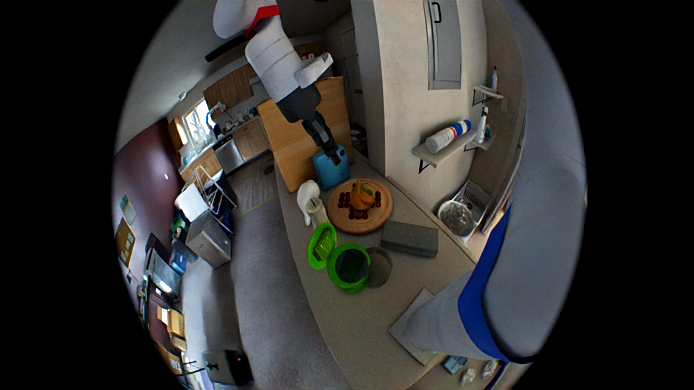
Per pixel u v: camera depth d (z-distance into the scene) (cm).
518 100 50.0
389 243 34.4
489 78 69.5
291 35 234.1
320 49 282.2
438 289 25.9
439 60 38.7
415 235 33.7
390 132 46.0
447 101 54.3
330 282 32.1
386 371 16.1
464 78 53.5
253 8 8.2
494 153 97.5
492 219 96.9
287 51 15.1
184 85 113.7
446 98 52.9
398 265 32.5
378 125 46.3
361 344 21.3
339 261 29.0
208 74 169.9
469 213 92.6
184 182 219.6
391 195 48.7
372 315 25.5
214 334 65.5
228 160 275.7
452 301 7.6
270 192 218.0
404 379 13.8
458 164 100.2
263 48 12.8
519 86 42.4
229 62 197.1
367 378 15.5
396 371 15.6
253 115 283.1
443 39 33.8
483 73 64.1
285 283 117.5
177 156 195.7
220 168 269.6
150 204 80.3
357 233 39.7
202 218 121.5
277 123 41.9
